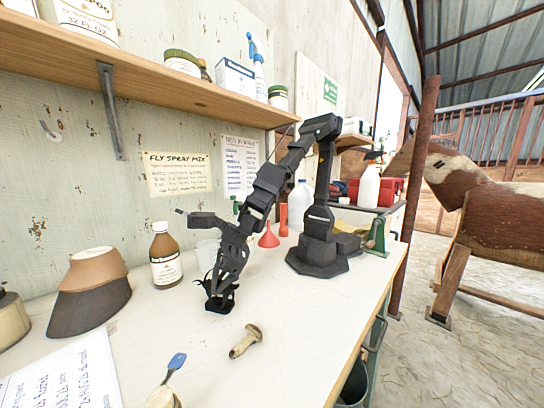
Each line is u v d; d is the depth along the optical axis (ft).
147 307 1.213
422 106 3.439
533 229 3.301
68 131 1.306
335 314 1.138
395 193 2.945
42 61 0.994
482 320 4.314
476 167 4.020
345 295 1.313
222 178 2.267
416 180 3.675
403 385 3.019
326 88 3.663
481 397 2.846
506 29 9.258
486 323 4.228
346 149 4.142
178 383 0.772
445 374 3.176
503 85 12.269
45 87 1.205
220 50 2.005
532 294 5.200
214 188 2.209
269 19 2.484
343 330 1.023
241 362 0.855
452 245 4.832
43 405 0.698
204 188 2.114
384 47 5.860
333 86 3.847
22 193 1.203
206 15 1.848
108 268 1.164
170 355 0.891
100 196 1.481
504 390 2.937
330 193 3.591
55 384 0.767
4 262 1.193
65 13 0.942
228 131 2.228
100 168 1.455
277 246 2.196
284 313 1.150
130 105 1.529
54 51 0.914
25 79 1.145
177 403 0.577
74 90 1.297
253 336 0.925
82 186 1.398
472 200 3.916
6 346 0.919
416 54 10.298
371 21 5.324
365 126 3.404
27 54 0.935
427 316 4.427
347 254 1.878
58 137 1.270
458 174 4.161
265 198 1.088
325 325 1.057
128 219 1.639
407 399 2.833
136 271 1.663
